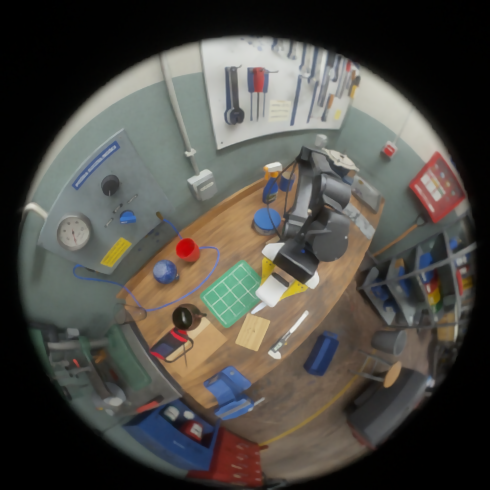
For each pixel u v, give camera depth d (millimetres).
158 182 298
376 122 284
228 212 627
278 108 270
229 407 266
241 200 650
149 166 238
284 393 1011
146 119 123
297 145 548
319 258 181
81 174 79
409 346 929
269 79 135
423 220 446
